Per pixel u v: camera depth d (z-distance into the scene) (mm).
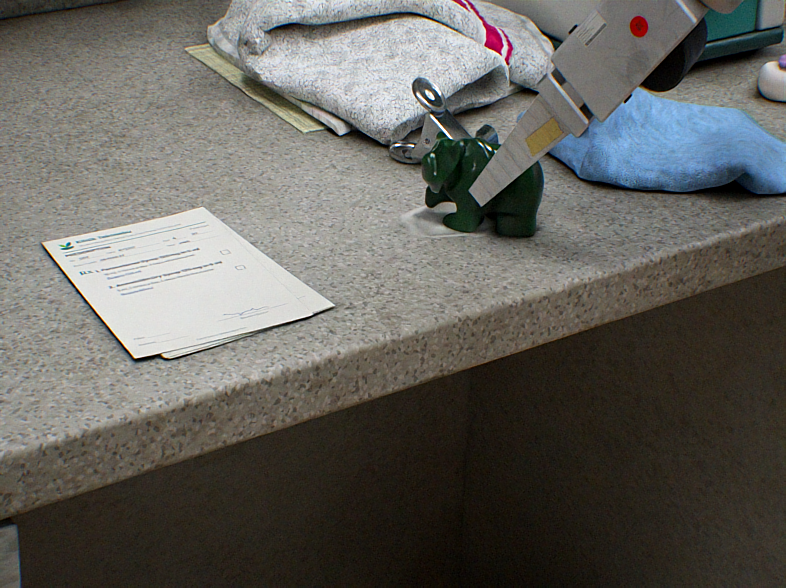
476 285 909
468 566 1772
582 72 874
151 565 1540
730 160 1026
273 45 1156
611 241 967
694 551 1433
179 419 793
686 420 1410
